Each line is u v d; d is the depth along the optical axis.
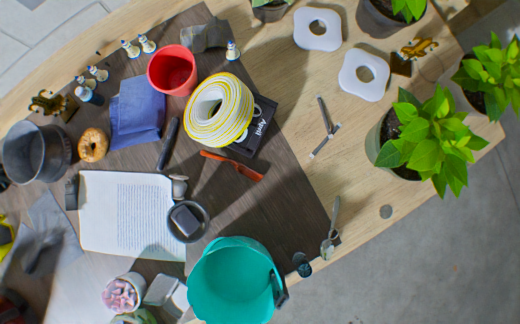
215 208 0.597
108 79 0.614
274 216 0.596
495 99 0.452
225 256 0.588
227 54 0.610
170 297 0.584
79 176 0.600
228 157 0.603
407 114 0.437
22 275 0.583
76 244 0.587
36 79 0.553
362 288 1.442
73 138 0.605
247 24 0.623
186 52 0.531
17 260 0.585
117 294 0.504
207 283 0.578
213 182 0.600
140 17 0.598
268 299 0.531
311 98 0.612
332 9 0.626
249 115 0.512
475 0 1.030
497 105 0.450
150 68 0.522
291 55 0.618
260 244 0.578
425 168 0.372
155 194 0.598
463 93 0.483
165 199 0.595
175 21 0.623
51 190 0.598
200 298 0.513
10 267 0.584
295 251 0.592
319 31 0.622
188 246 0.592
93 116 0.609
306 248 0.592
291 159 0.603
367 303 1.436
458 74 0.459
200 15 0.623
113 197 0.597
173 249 0.590
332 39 0.598
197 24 0.622
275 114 0.610
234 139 0.521
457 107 0.534
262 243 0.592
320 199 0.599
